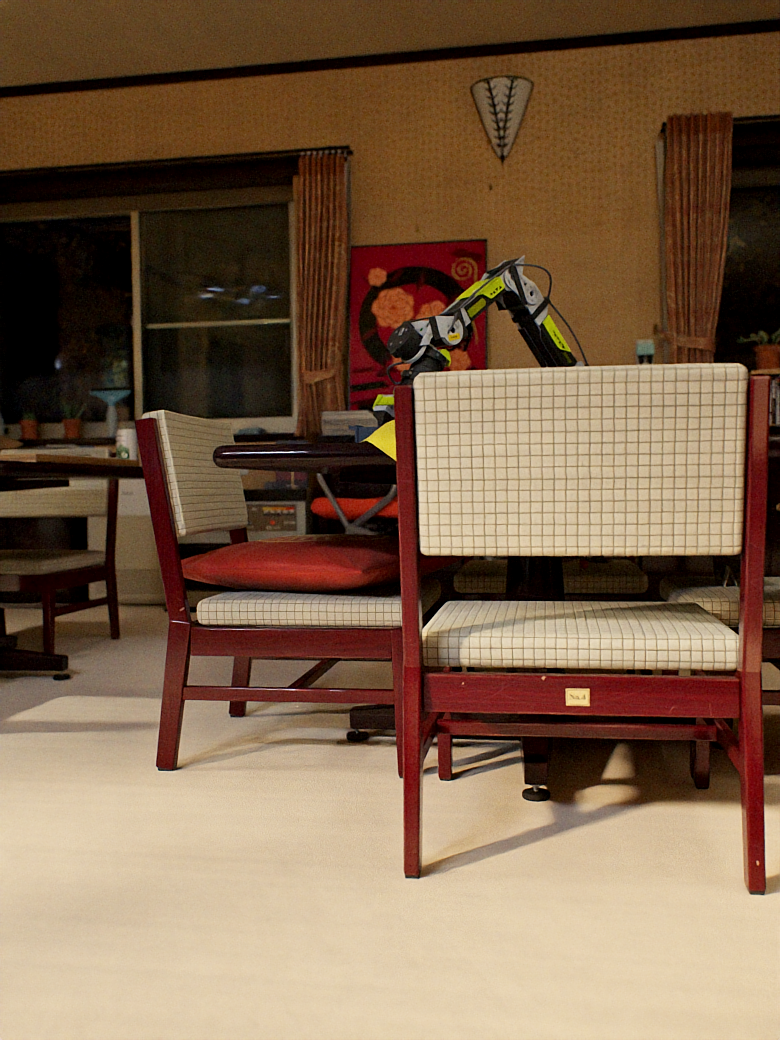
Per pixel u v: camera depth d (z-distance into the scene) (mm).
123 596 4476
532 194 4358
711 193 4081
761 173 4464
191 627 1833
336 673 2796
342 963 1091
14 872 1364
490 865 1367
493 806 1619
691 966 1074
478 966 1080
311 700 1800
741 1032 944
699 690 1296
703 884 1293
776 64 4172
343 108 4488
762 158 4366
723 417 1222
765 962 1081
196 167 4610
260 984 1047
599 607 1593
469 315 2013
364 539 1930
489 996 1017
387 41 4308
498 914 1211
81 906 1250
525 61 4346
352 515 3600
